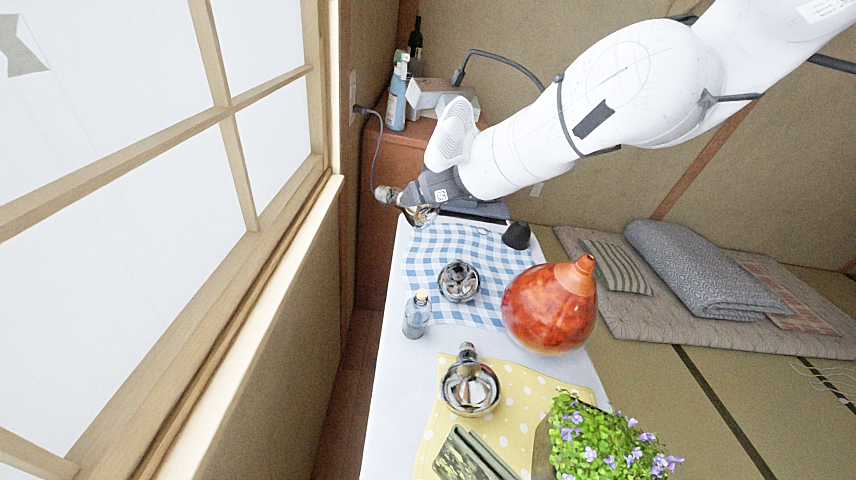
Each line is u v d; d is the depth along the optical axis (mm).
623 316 1628
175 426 258
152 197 239
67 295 185
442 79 352
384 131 900
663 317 1680
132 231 225
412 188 374
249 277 373
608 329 1632
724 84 180
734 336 1674
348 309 1257
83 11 171
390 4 1178
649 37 159
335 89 563
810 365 1707
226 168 333
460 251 648
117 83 197
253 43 349
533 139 241
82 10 170
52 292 176
